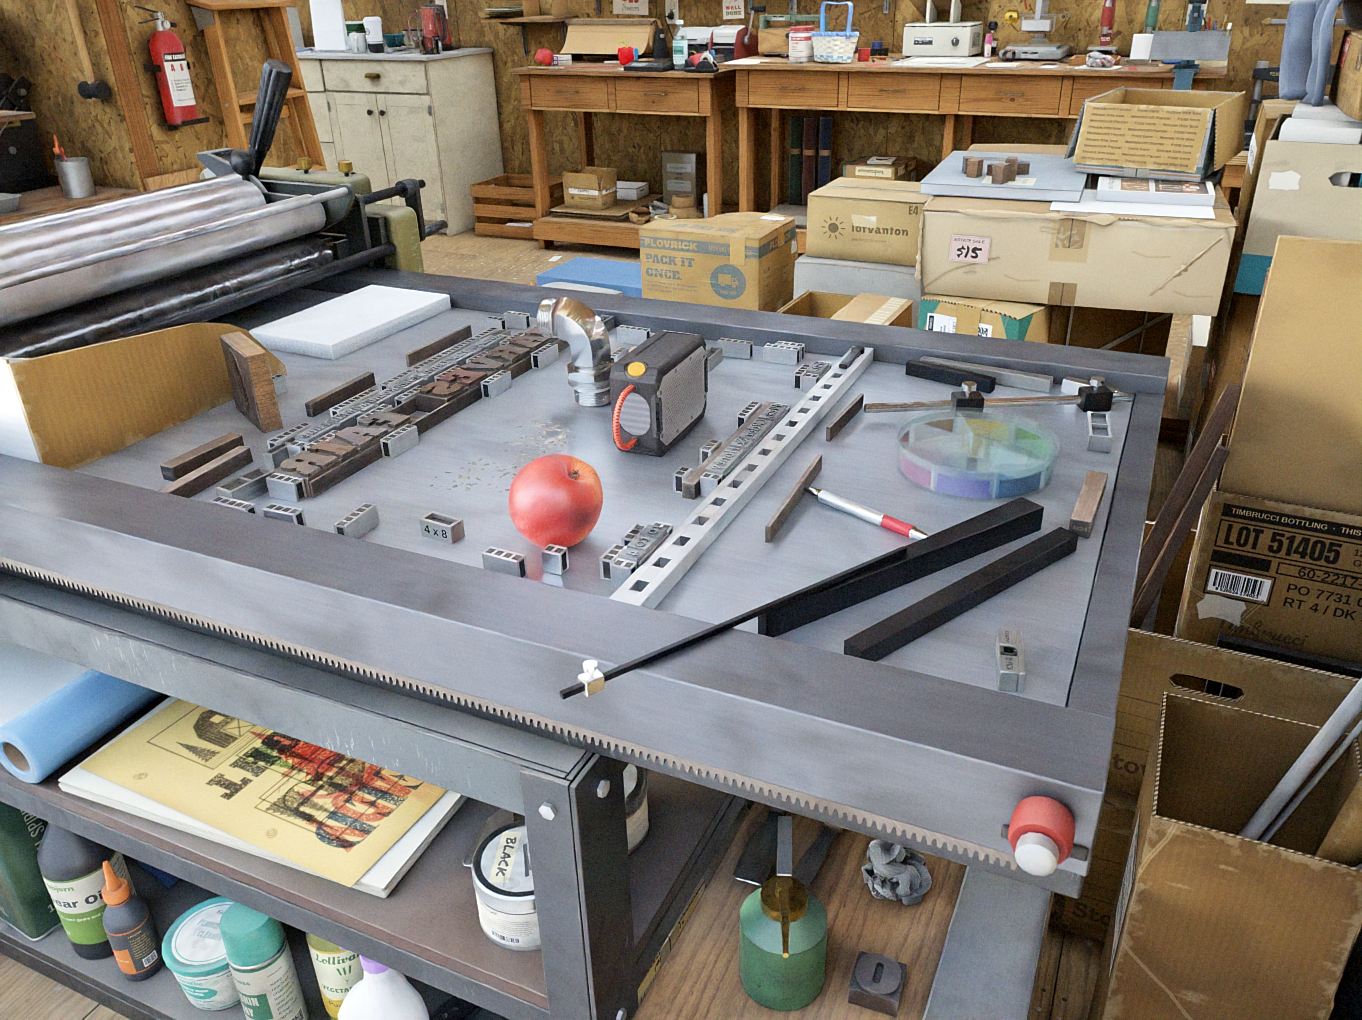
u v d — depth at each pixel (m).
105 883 1.329
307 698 0.873
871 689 0.651
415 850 1.056
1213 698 1.318
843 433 1.063
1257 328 1.189
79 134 3.673
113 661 0.980
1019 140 4.791
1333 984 0.998
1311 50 2.048
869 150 5.090
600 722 0.709
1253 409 1.226
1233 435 1.248
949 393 1.155
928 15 4.495
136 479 0.997
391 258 1.592
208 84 3.837
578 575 0.825
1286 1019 1.036
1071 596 0.784
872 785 0.632
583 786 0.781
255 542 0.834
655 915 0.996
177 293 1.297
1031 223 1.920
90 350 1.011
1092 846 0.584
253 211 1.332
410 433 1.045
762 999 0.921
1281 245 1.143
